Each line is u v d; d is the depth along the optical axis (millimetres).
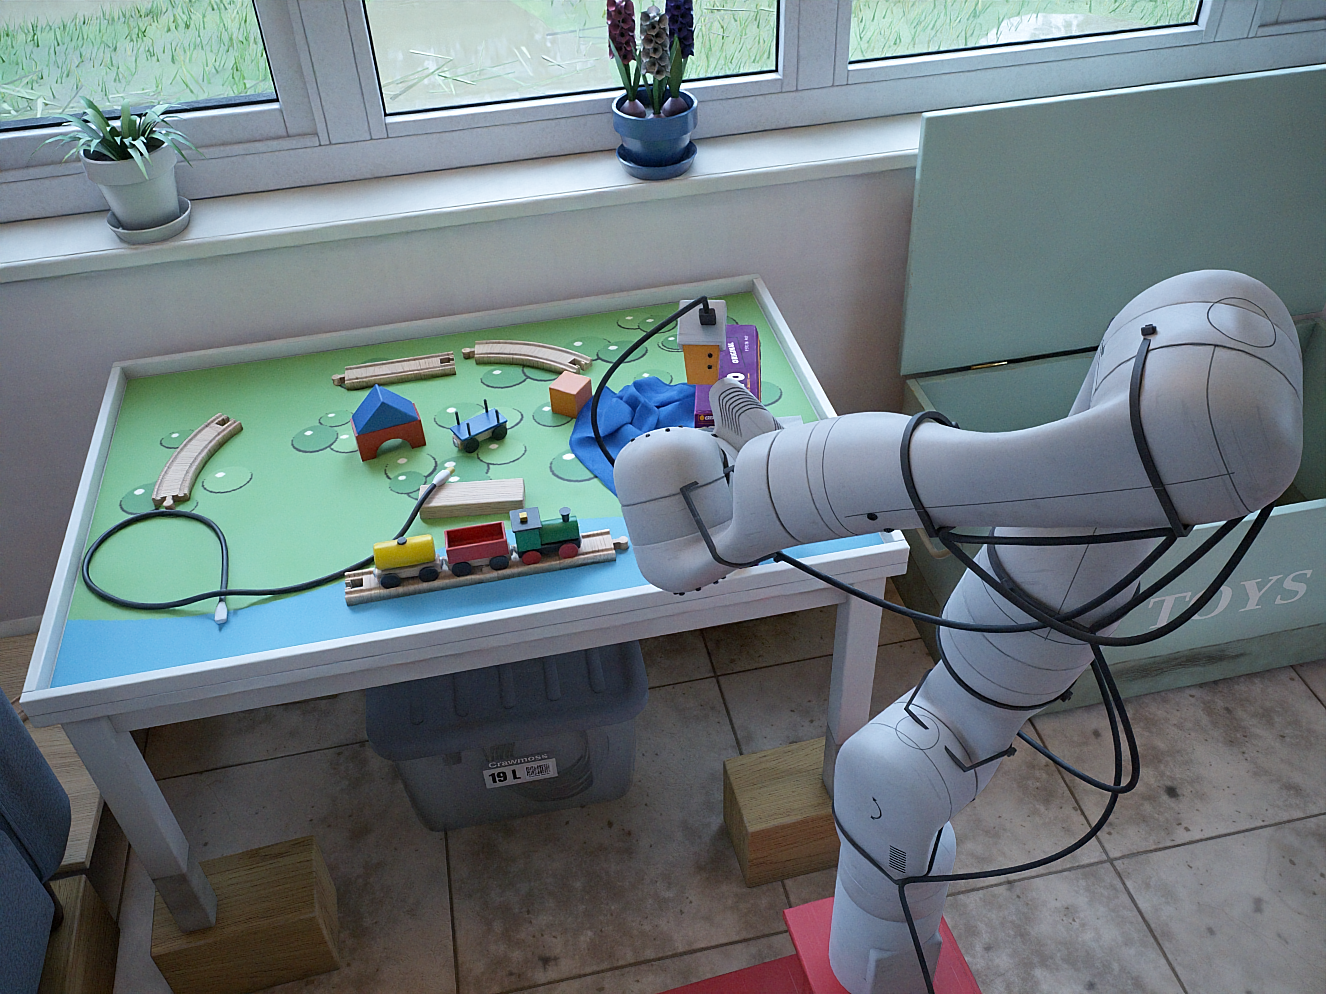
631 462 716
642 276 1679
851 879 942
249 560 1281
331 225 1522
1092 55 1734
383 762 1777
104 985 1484
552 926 1561
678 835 1661
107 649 1186
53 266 1477
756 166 1612
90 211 1570
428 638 1167
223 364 1580
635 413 1434
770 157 1632
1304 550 1642
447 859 1647
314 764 1778
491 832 1676
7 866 1204
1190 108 1630
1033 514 578
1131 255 1762
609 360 1559
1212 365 506
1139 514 549
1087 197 1683
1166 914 1544
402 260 1585
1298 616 1742
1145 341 533
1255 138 1682
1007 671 696
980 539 602
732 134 1694
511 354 1561
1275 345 522
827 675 1879
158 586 1254
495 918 1573
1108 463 533
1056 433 542
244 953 1445
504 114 1605
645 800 1708
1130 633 1681
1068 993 1468
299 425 1470
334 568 1267
